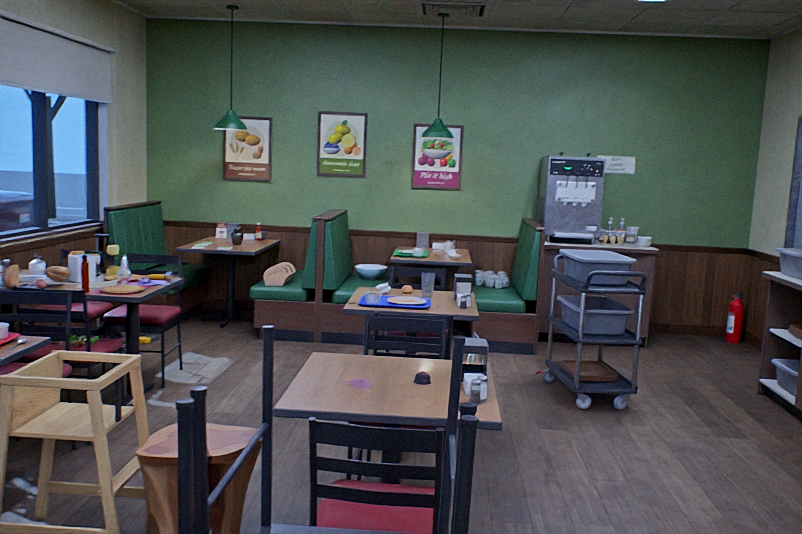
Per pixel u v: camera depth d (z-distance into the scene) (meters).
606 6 6.084
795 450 4.457
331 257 6.436
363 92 7.376
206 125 7.507
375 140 7.432
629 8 6.121
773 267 6.782
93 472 3.736
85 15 6.172
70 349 4.138
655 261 7.430
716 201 7.324
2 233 5.354
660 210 7.366
